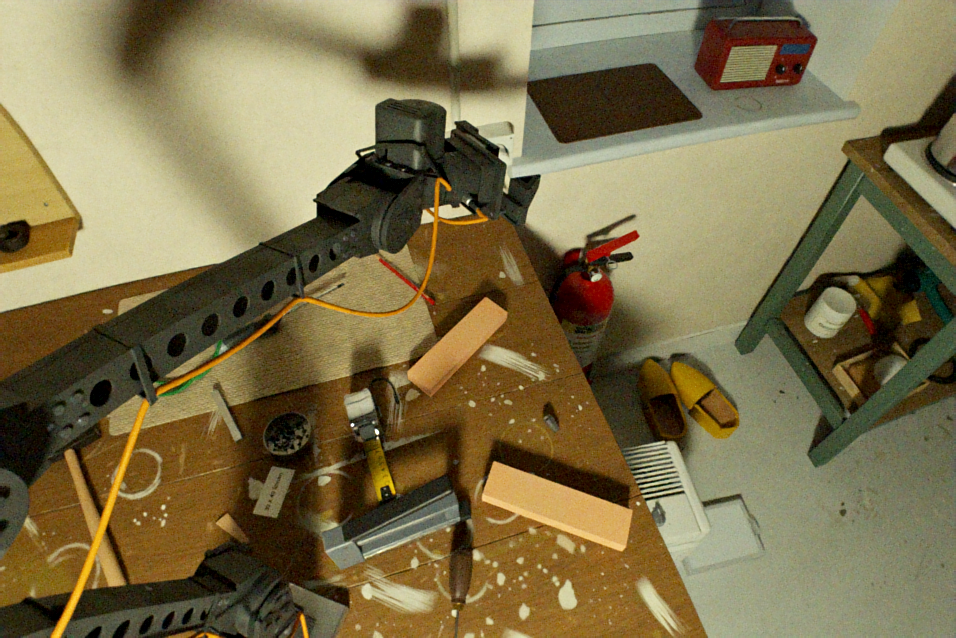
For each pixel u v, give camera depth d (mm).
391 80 874
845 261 1839
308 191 990
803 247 1585
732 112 1169
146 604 388
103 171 841
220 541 746
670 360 1974
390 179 550
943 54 1190
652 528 765
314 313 978
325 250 454
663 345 1881
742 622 1464
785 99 1209
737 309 1869
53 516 755
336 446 832
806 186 1433
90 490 781
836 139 1316
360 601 705
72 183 838
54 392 266
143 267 1010
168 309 339
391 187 555
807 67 1298
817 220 1510
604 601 709
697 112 1162
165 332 324
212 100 814
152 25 705
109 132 797
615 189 1224
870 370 1635
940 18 1104
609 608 704
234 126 856
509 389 893
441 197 605
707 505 1663
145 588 414
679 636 683
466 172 611
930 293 1812
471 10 826
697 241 1480
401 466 814
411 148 522
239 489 791
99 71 726
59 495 774
